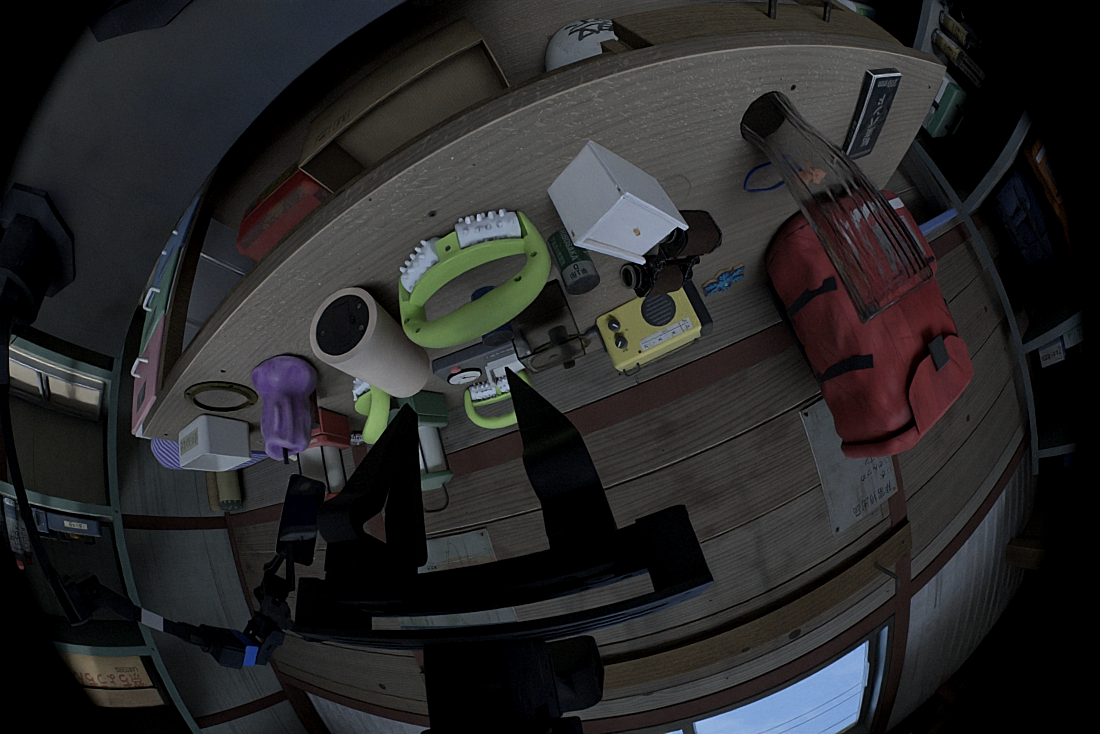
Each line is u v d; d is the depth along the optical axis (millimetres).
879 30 113
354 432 732
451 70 589
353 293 293
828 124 225
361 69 508
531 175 249
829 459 518
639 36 197
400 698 657
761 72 171
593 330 581
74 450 395
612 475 669
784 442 568
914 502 398
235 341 291
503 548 698
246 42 121
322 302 302
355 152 703
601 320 552
